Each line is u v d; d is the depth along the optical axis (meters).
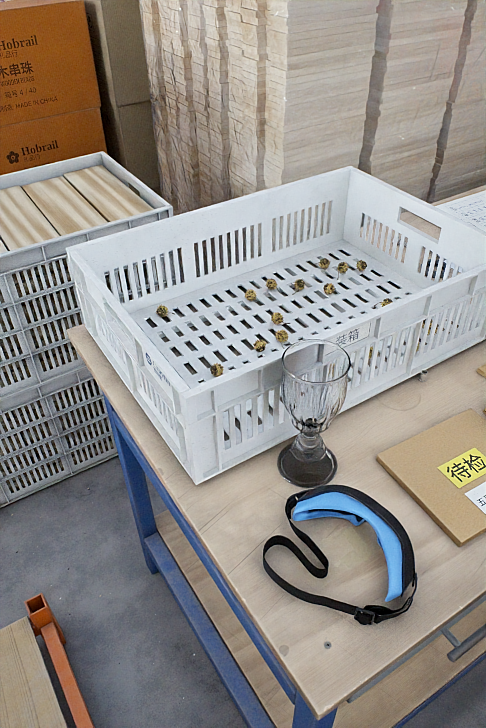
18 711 1.148
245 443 0.773
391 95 1.474
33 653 1.237
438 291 0.804
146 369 0.780
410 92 1.503
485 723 1.233
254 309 1.043
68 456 1.733
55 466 1.739
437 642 1.185
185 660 1.355
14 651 1.241
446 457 0.773
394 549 0.628
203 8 1.467
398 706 1.094
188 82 1.705
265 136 1.485
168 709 1.273
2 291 1.324
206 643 1.209
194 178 1.897
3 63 1.984
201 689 1.304
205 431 0.712
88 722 1.144
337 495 0.681
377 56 1.418
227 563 0.674
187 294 1.086
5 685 1.187
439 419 0.843
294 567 0.668
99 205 1.523
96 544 1.600
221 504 0.738
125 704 1.283
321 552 0.660
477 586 0.644
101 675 1.332
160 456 0.802
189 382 0.897
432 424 0.836
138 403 0.884
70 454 1.733
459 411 0.854
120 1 2.028
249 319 1.020
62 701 1.289
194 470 0.732
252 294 1.049
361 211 1.153
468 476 0.746
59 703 1.286
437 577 0.654
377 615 0.600
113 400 0.890
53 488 1.752
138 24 2.104
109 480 1.771
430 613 0.622
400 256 1.104
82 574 1.531
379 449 0.802
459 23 1.459
